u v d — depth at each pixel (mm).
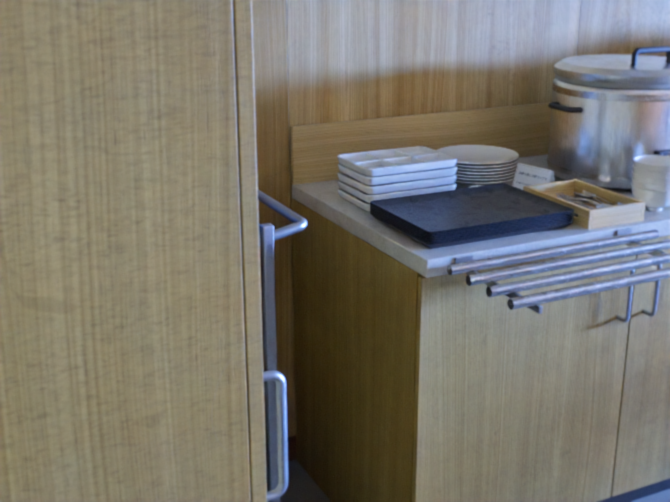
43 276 767
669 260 1965
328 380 2490
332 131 2525
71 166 751
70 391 806
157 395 844
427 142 2668
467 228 1996
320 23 2443
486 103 2746
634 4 2882
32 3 703
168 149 782
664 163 2291
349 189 2327
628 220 2169
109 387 821
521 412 2198
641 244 2030
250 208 834
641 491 2599
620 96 2352
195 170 798
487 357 2102
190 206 806
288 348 2687
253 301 862
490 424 2165
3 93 712
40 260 762
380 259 2113
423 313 1986
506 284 1796
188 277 824
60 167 747
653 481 2487
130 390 831
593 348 2243
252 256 848
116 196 774
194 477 886
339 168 2367
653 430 2427
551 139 2563
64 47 722
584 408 2289
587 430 2316
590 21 2827
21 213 744
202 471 888
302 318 2596
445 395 2079
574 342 2209
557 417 2256
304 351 2617
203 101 784
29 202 745
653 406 2400
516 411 2190
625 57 2524
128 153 768
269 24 2382
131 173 774
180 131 783
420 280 1964
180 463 875
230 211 824
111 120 754
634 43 2927
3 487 804
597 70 2375
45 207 751
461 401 2105
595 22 2836
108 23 732
